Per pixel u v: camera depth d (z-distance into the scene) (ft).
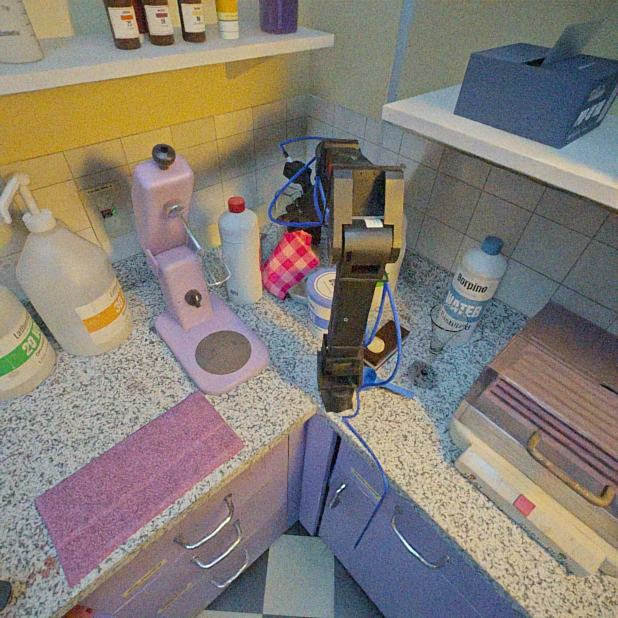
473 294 2.418
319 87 3.156
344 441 2.503
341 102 3.059
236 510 2.718
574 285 2.329
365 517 2.869
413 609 3.023
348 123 3.070
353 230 1.505
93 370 2.510
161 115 2.552
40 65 1.567
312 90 3.229
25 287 2.146
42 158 2.202
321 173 2.172
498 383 2.196
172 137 2.659
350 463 2.599
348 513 3.123
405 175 2.894
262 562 4.299
